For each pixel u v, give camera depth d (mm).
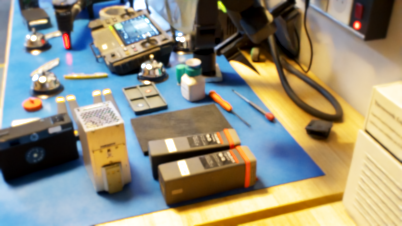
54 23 1514
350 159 886
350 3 925
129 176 812
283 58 1225
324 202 809
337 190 810
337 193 806
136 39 1243
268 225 739
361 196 698
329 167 866
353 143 932
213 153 806
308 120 1006
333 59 1108
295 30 1167
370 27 885
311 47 1096
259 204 780
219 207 774
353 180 710
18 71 1211
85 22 1522
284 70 1217
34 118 1012
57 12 1256
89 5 1535
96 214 758
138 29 1294
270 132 963
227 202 785
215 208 772
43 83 1081
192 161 786
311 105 1061
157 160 811
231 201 787
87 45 1358
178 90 1120
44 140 830
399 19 868
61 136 844
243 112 1032
